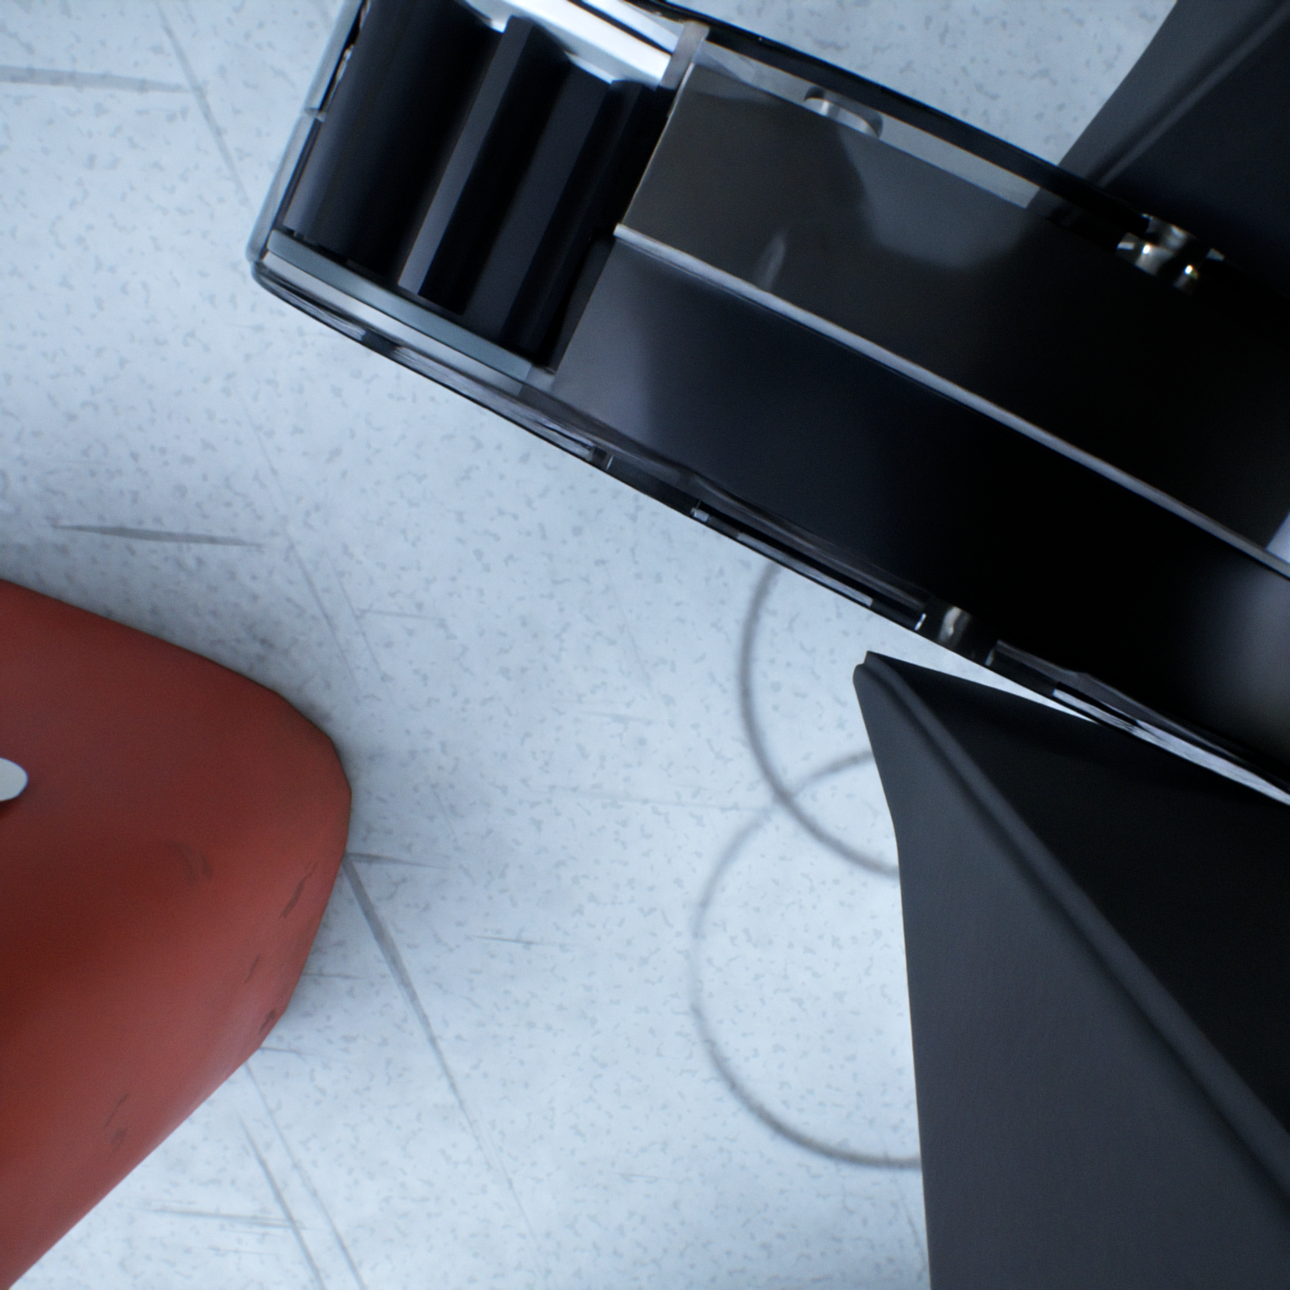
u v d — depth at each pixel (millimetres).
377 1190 185
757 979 179
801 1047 182
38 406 158
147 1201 184
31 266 154
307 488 161
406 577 164
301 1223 185
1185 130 51
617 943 177
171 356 157
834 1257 190
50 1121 107
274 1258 186
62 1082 107
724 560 165
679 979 179
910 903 54
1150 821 51
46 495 160
